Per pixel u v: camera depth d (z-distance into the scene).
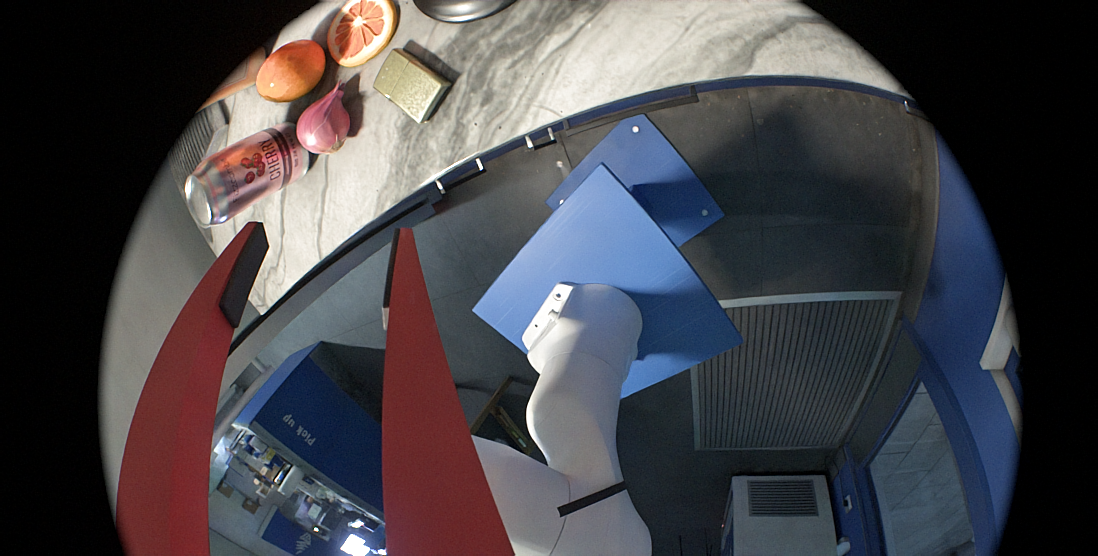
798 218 0.781
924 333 0.693
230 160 0.117
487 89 0.150
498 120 0.167
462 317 1.555
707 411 1.603
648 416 1.781
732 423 1.620
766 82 0.354
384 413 0.057
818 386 1.248
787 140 0.617
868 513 1.127
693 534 3.150
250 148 0.130
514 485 0.237
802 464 1.730
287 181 0.187
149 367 0.277
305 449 1.972
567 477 0.288
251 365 3.122
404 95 0.147
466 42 0.123
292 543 4.733
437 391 0.064
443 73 0.142
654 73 0.124
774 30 0.074
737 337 0.436
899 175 0.496
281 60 0.081
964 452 0.479
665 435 1.879
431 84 0.140
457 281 1.379
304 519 3.765
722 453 1.867
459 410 0.064
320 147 0.163
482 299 0.515
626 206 0.341
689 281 0.393
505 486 0.233
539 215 1.048
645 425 1.855
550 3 0.097
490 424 1.747
